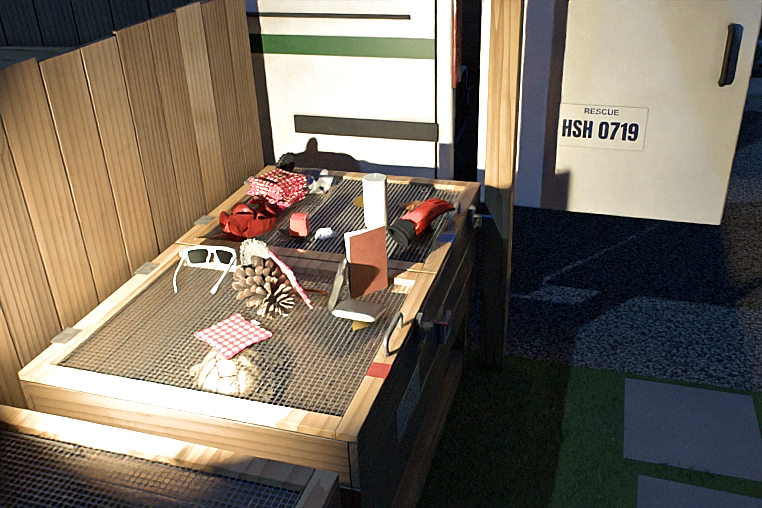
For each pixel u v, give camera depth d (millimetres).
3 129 1575
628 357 2818
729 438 2405
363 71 2664
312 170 2560
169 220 2208
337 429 1418
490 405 2588
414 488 2127
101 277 1931
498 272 2579
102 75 1848
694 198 2561
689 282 3296
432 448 2331
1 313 1616
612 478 2272
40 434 1455
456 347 2703
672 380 2686
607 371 2747
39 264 1710
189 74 2226
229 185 2540
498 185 2427
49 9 2732
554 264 3488
